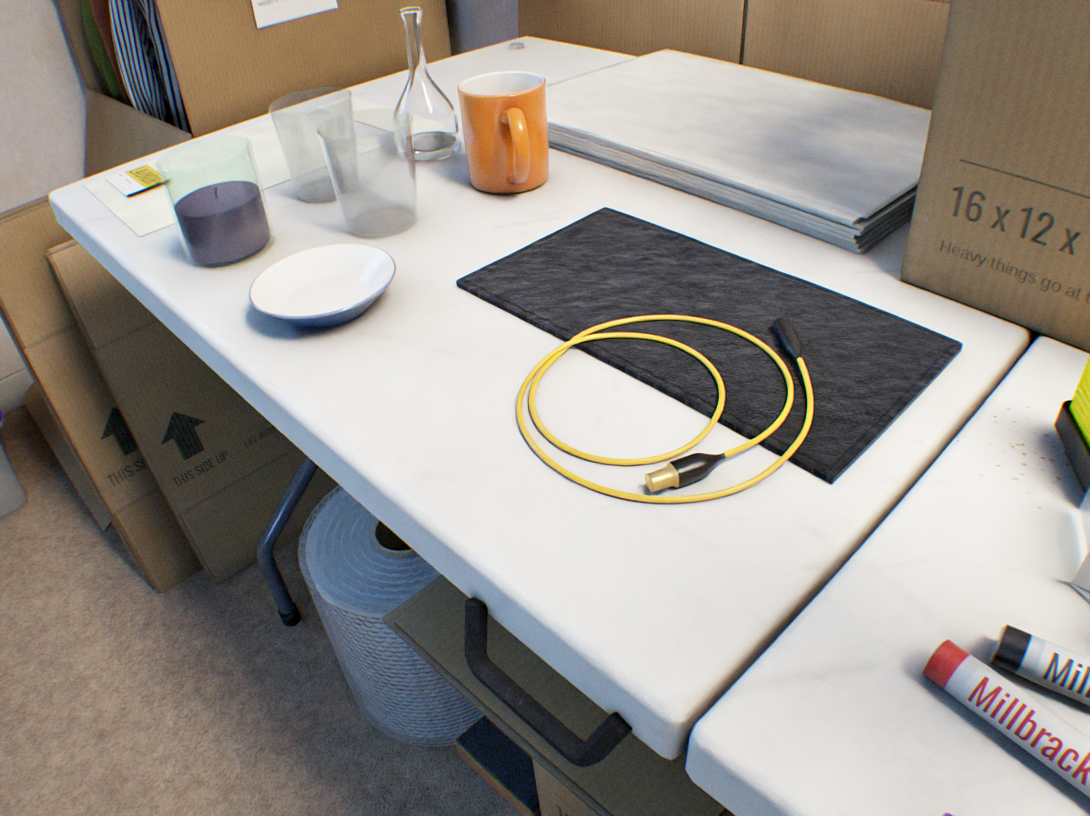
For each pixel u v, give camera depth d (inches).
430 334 21.91
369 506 18.58
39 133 62.49
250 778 41.58
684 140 29.49
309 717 44.58
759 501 16.29
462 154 32.62
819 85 34.66
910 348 19.89
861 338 20.34
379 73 55.32
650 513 16.22
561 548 15.62
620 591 14.71
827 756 11.85
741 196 26.55
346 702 45.32
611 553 15.45
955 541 15.06
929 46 34.25
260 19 47.47
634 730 13.84
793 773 11.68
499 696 15.70
